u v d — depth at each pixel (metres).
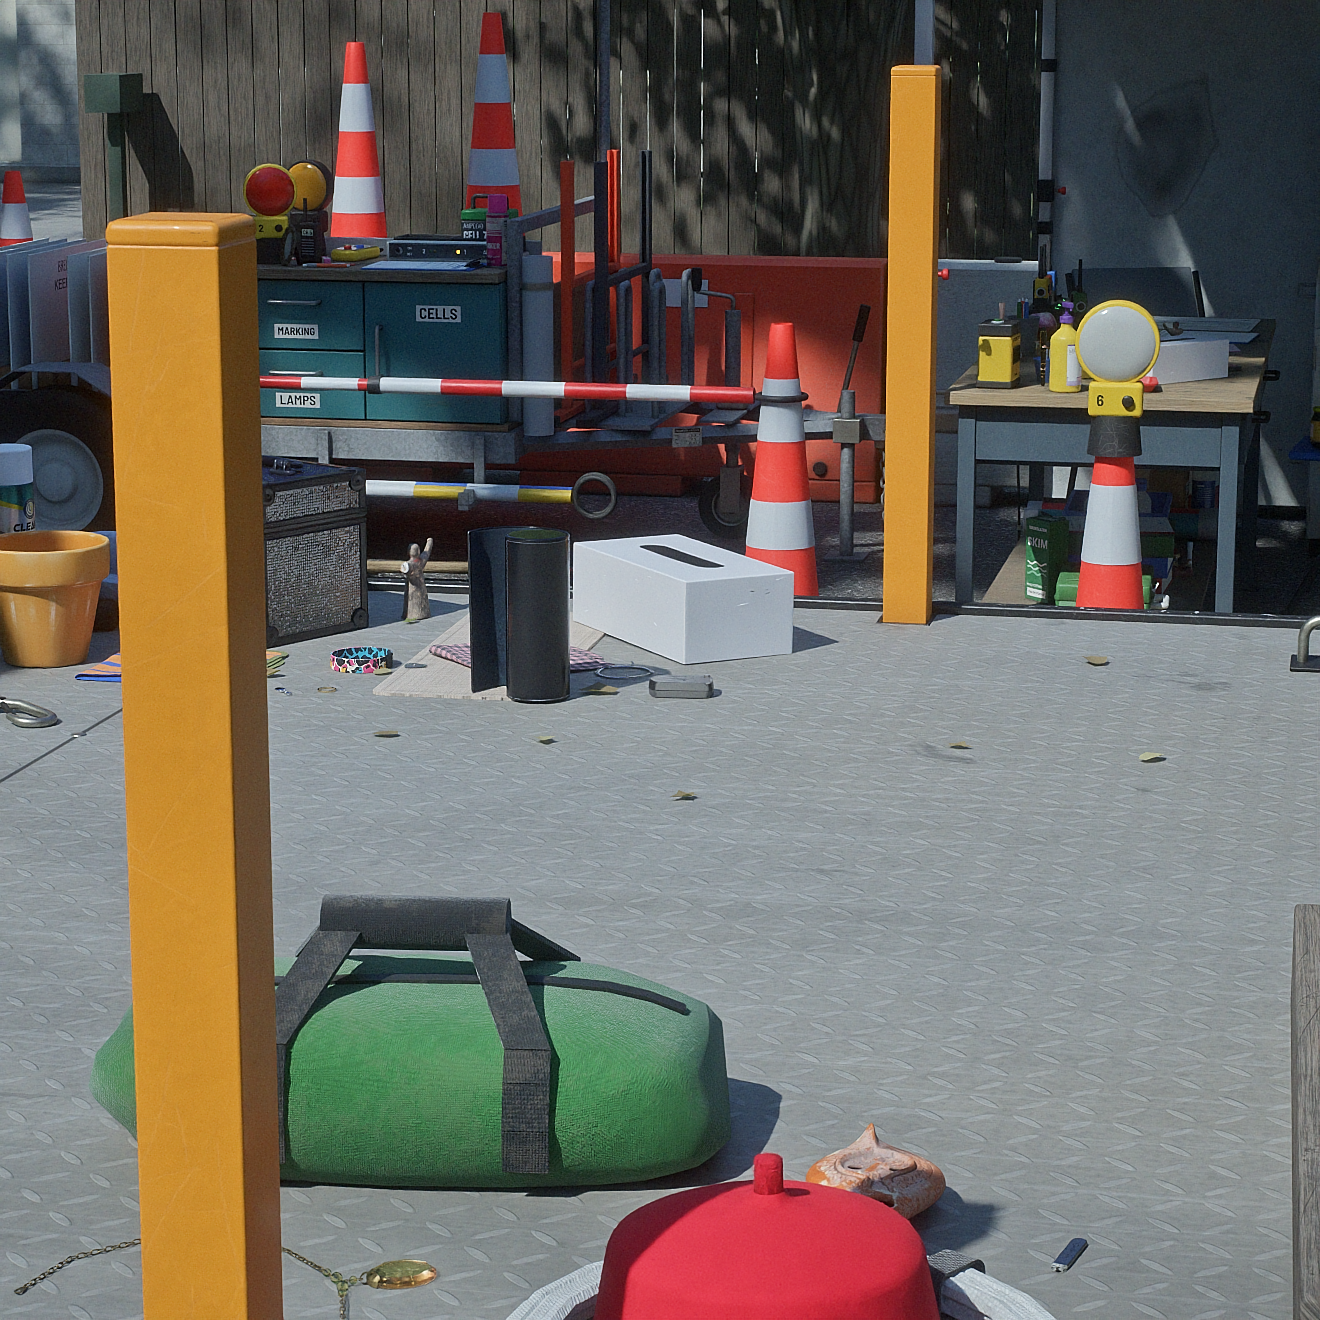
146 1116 1.438
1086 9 10.054
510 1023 1.958
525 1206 1.947
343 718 3.217
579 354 9.928
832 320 10.637
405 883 2.636
